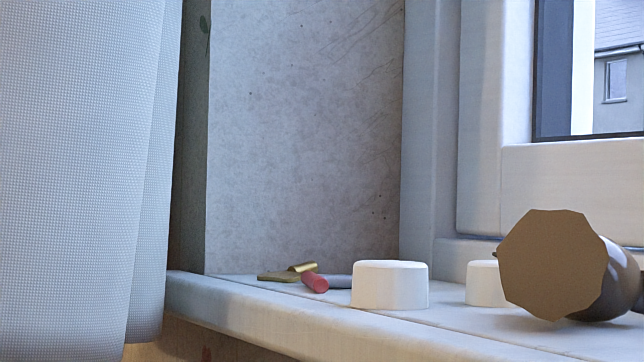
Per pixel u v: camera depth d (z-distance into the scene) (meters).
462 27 0.860
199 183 0.872
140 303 0.749
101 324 0.646
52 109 0.618
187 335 0.889
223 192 0.861
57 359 0.627
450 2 0.866
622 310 0.551
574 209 0.731
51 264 0.621
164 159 0.762
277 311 0.628
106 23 0.631
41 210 0.617
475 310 0.617
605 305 0.547
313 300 0.653
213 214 0.859
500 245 0.528
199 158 0.874
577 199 0.728
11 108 0.610
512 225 0.793
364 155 0.900
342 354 0.551
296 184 0.881
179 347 0.906
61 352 0.629
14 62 0.610
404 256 0.898
